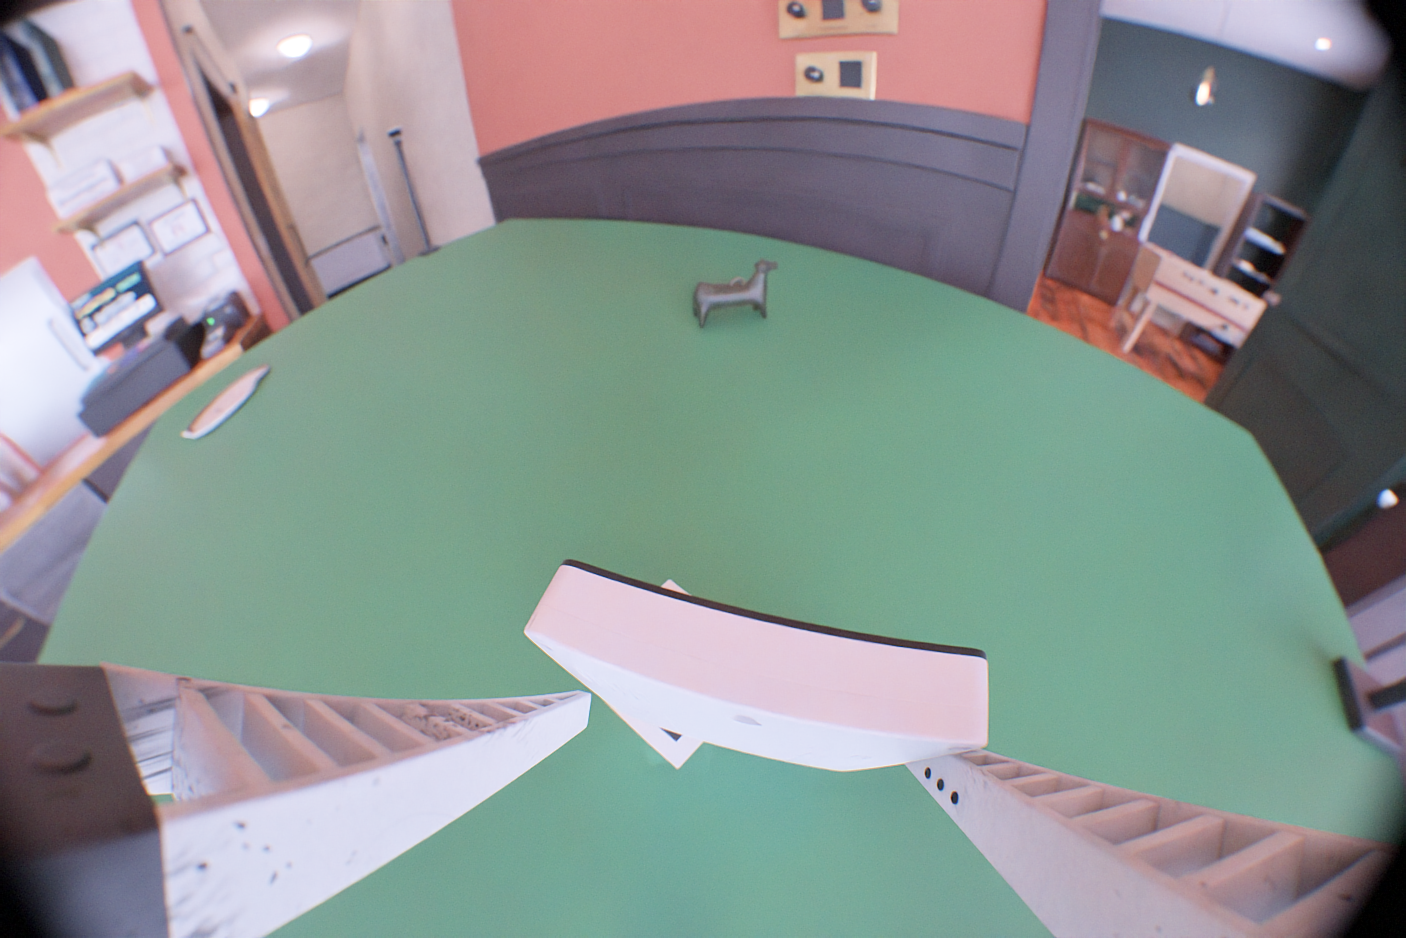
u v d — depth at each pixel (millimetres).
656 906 88
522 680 159
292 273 1702
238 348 673
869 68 431
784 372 327
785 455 257
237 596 174
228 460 301
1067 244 2965
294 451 300
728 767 130
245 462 295
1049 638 145
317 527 226
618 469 256
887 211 585
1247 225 1310
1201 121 1274
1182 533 165
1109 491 205
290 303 1235
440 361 395
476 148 1382
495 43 890
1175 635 120
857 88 465
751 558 204
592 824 113
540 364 363
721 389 314
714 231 708
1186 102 1288
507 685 156
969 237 513
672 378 329
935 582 182
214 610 162
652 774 129
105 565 171
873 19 367
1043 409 279
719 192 801
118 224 407
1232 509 164
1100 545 176
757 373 328
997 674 140
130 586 160
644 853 104
